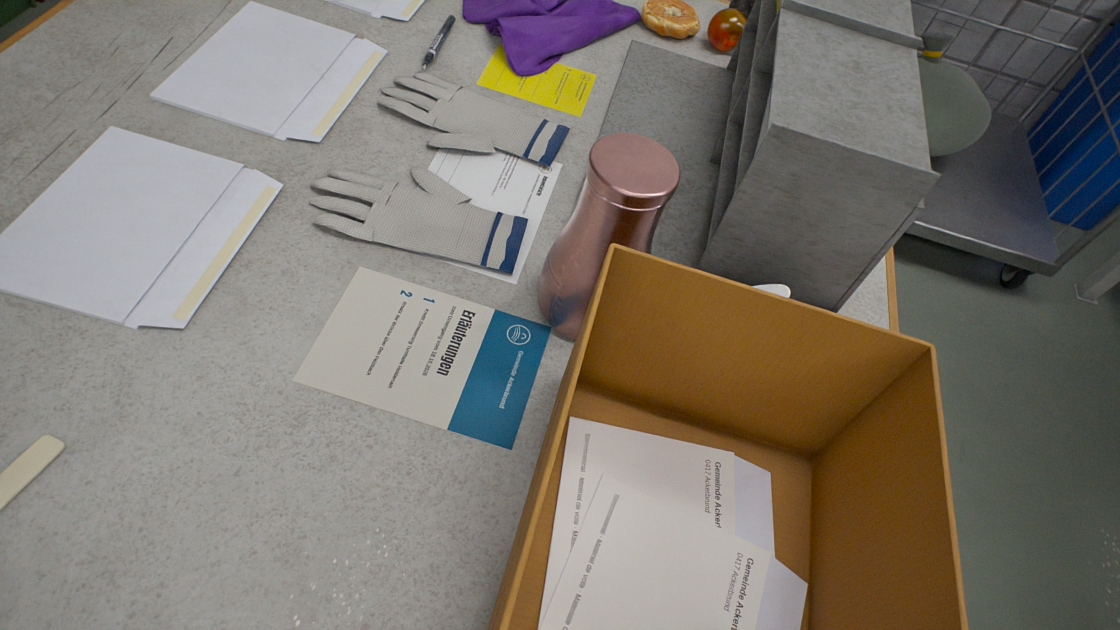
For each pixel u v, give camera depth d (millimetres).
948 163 2085
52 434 580
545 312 728
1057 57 2250
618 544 601
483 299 741
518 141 891
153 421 601
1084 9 2131
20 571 518
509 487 623
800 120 644
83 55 849
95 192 726
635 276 562
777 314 555
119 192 731
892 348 552
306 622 531
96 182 734
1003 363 1873
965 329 1924
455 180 838
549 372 702
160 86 834
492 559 583
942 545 452
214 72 866
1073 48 2102
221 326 666
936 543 458
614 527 609
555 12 1034
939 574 446
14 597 508
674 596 583
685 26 1094
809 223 685
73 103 800
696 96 1018
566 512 611
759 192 672
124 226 708
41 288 650
